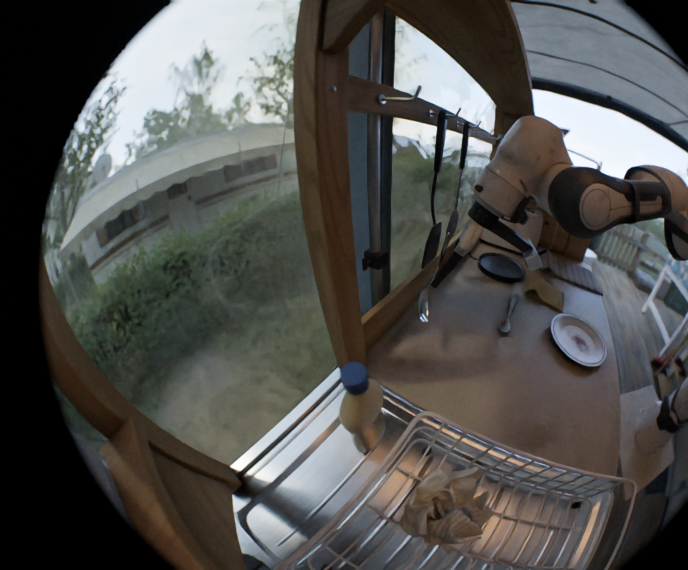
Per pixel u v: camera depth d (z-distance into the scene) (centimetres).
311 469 25.5
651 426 22.0
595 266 267.3
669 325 145.0
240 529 12.5
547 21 25.1
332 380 38.5
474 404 36.0
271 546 12.2
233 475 19.1
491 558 12.1
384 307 45.6
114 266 162.5
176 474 8.2
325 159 18.7
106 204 85.6
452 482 22.9
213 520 6.9
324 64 12.9
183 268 159.6
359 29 10.2
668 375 88.2
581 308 57.8
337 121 17.6
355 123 30.9
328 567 10.7
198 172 183.2
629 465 20.3
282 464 24.8
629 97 44.4
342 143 19.4
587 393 33.9
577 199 19.5
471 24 14.7
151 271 117.6
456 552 14.4
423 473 26.2
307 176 19.9
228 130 288.3
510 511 18.8
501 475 22.9
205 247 175.3
